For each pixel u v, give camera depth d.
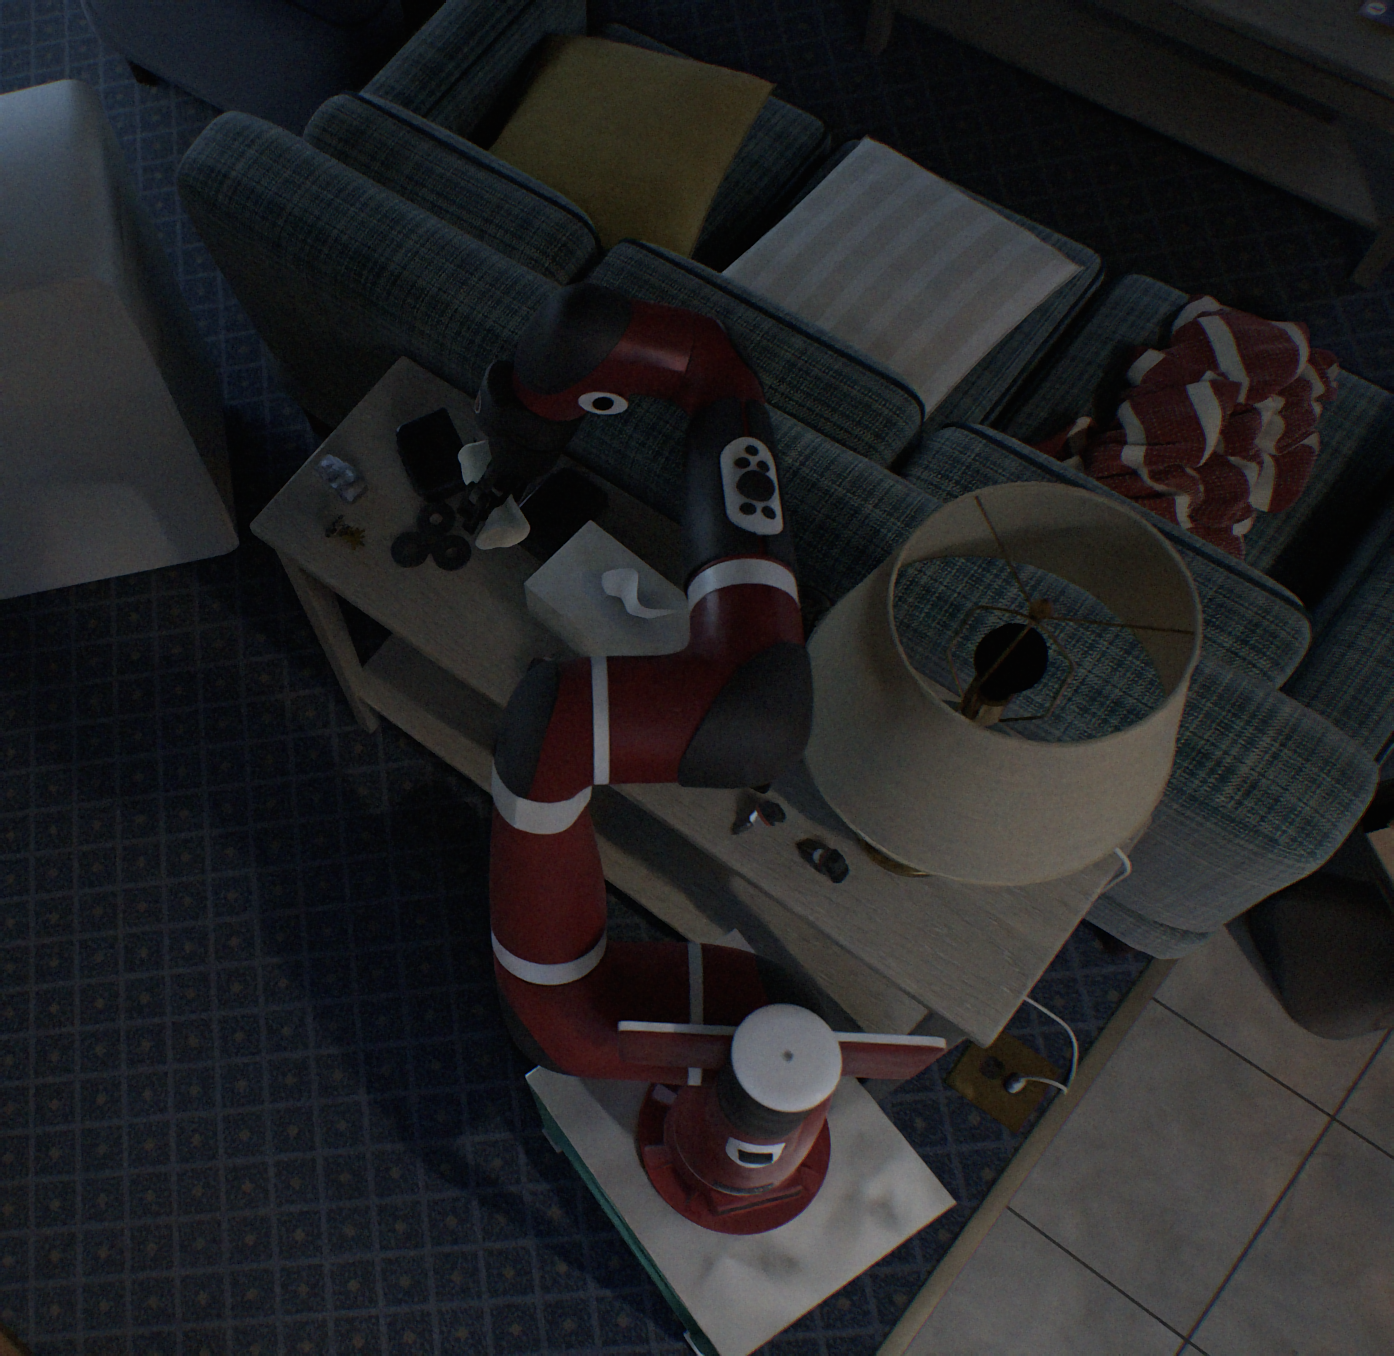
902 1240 1.665
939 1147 2.338
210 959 2.654
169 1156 2.538
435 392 2.096
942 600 1.783
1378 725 1.887
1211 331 2.216
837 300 2.280
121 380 2.388
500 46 2.587
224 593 2.924
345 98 2.220
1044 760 1.203
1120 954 2.372
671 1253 1.701
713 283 1.990
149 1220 2.505
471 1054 2.515
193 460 2.624
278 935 2.649
